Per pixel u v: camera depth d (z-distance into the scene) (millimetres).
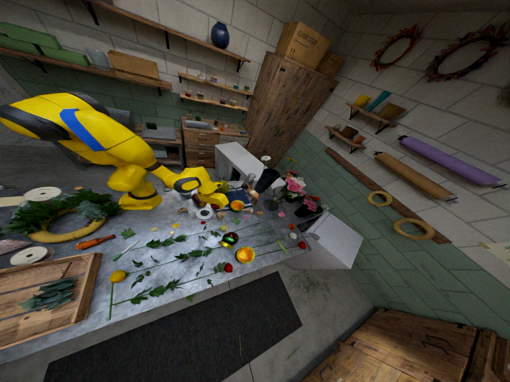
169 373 943
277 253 913
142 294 602
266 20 1341
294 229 1094
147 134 1734
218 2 1173
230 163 1787
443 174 1106
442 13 1023
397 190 1358
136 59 1315
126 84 1482
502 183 905
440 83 1067
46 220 658
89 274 556
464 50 965
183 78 1568
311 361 1184
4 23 931
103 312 537
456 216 1077
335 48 1698
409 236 1254
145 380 898
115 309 551
